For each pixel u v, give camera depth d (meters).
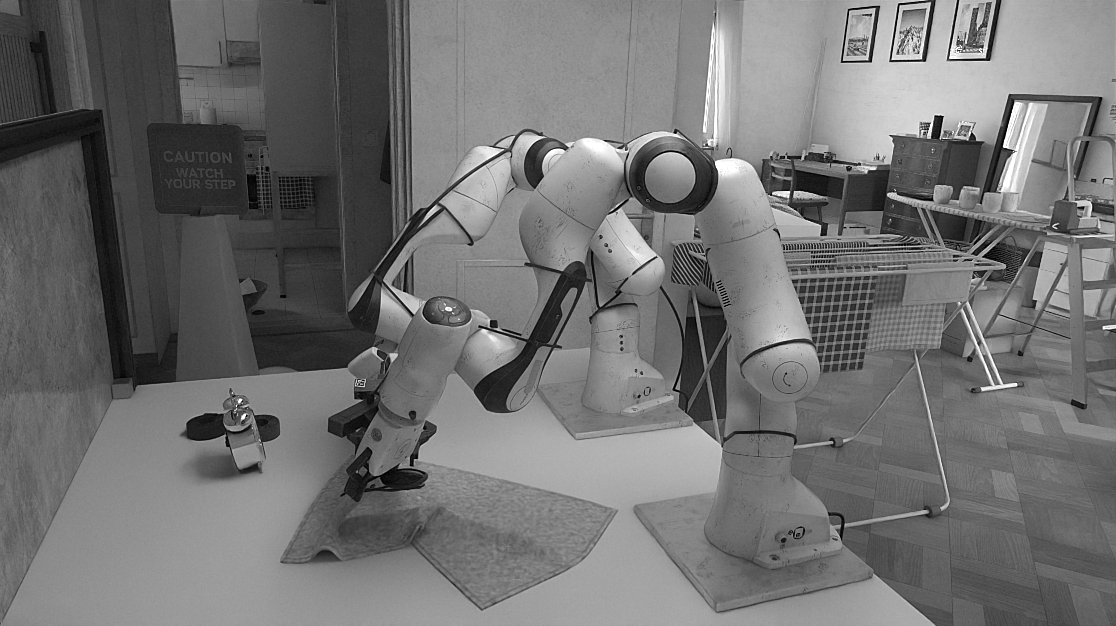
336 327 4.540
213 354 2.244
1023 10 6.088
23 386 1.175
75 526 1.255
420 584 1.148
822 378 4.054
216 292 2.212
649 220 2.497
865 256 2.591
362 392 1.302
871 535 2.625
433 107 2.259
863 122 7.816
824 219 8.422
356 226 4.510
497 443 1.604
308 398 1.786
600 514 1.347
